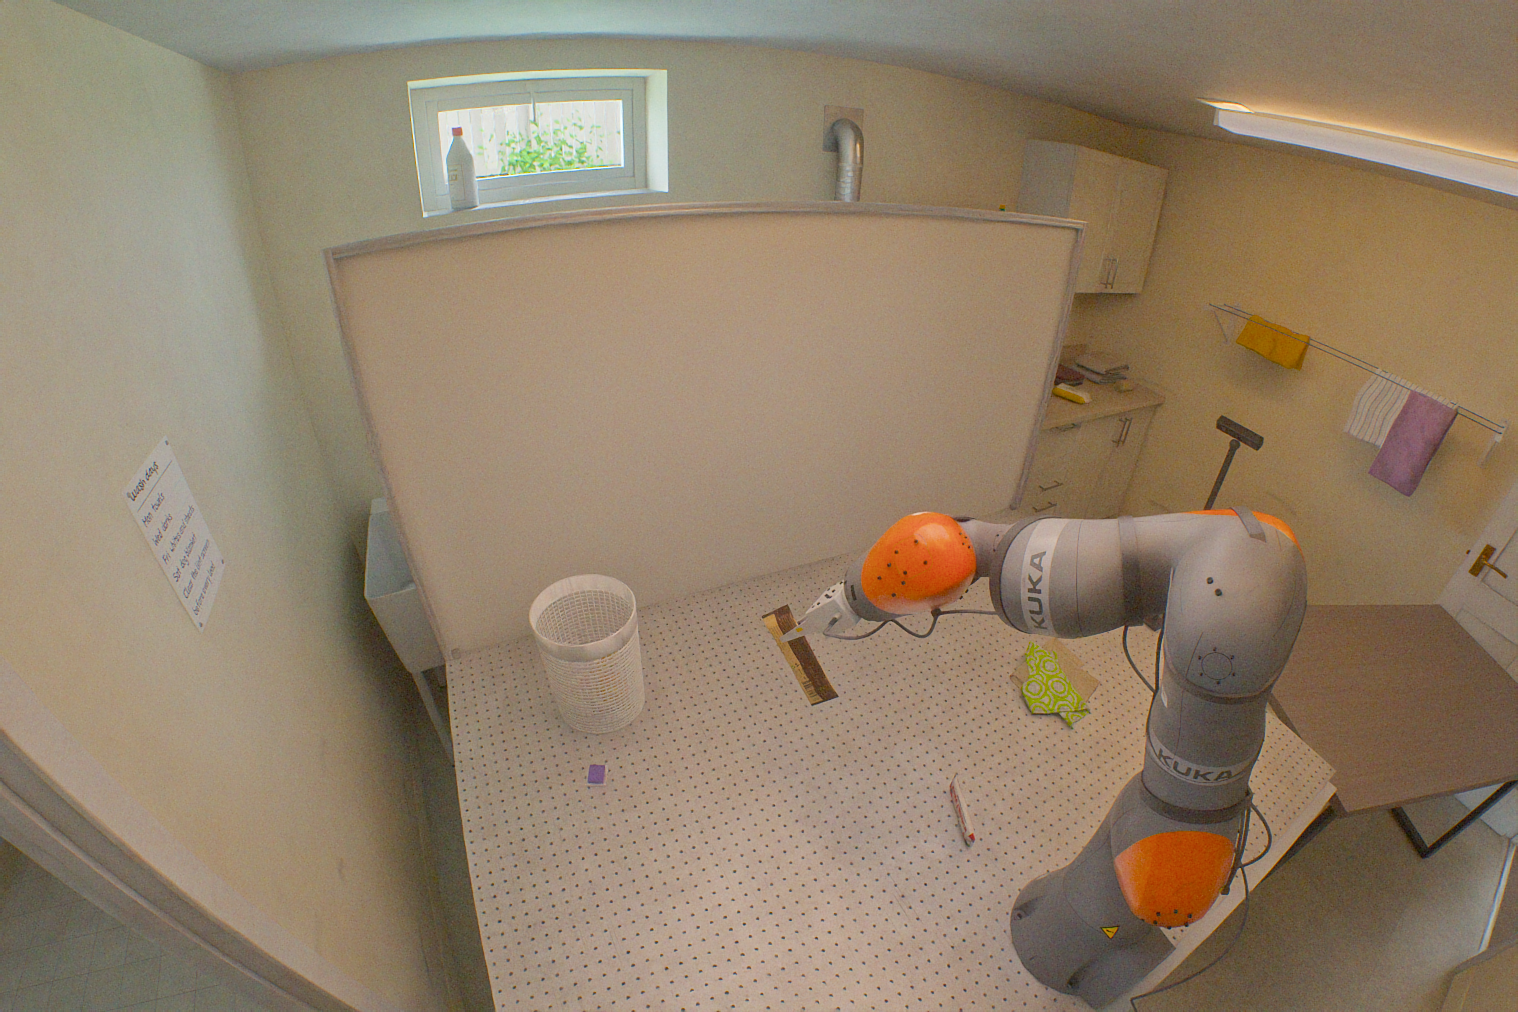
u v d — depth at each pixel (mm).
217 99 1070
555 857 1032
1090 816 1107
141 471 704
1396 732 1329
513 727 1272
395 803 1630
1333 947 1433
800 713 1342
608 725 1266
